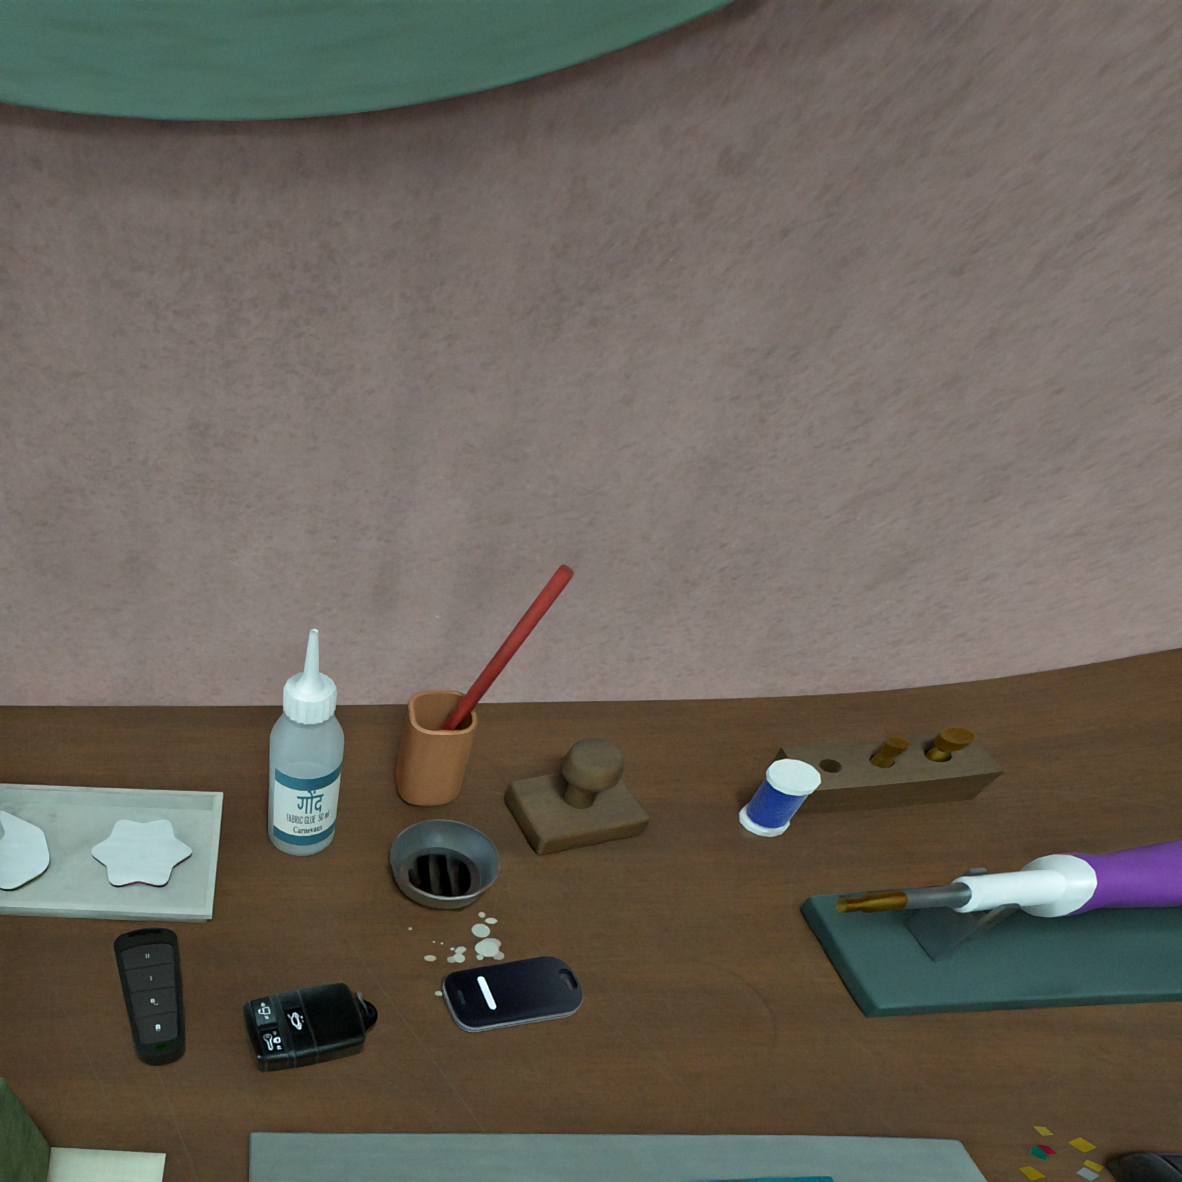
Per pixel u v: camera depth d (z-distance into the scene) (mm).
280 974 443
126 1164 386
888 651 539
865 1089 403
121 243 382
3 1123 313
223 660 538
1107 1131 393
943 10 371
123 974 430
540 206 378
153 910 453
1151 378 456
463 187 373
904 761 496
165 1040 410
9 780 526
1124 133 401
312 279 390
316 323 401
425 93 345
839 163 385
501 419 431
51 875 480
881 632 529
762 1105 399
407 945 453
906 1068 409
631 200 380
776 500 466
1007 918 444
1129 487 487
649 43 359
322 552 483
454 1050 417
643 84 364
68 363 413
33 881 478
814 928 452
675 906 465
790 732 539
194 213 376
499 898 470
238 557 486
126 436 437
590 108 365
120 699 562
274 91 343
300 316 399
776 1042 417
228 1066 413
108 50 339
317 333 403
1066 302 429
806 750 504
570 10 339
